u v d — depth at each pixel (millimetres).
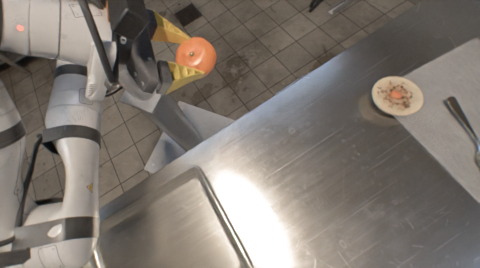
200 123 1568
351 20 1651
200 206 598
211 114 1577
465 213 487
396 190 527
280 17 1787
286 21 1761
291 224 543
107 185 1546
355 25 1629
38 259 288
